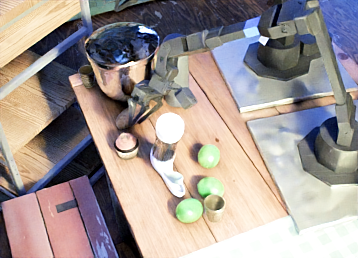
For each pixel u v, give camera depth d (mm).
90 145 2362
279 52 1519
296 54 1541
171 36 1374
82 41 3084
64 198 1652
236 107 1483
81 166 2271
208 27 3135
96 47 1401
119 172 1324
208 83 1565
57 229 1565
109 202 2204
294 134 1373
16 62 2155
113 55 1372
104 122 1460
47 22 1691
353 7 3263
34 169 2010
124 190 1280
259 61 1593
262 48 1552
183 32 3105
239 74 1565
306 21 1032
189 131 1421
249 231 1176
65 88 2013
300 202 1210
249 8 3280
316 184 1246
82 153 2328
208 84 1562
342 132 1189
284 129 1388
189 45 1209
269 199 1242
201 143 1387
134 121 1287
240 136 1399
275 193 1254
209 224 1197
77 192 1668
